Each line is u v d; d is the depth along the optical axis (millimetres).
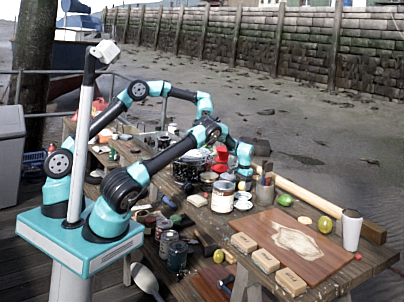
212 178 1969
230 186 1797
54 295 1453
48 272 2392
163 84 1939
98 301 2182
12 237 2731
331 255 1472
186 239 2396
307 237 1589
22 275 2344
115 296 2233
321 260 1433
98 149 3186
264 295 1954
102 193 1433
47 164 1607
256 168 2175
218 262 2195
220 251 2218
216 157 2534
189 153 2113
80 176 1510
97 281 2348
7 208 3130
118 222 1410
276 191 2065
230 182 1839
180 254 2103
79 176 1507
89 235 1403
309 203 1843
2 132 3090
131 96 1840
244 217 1715
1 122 3136
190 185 1938
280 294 1270
